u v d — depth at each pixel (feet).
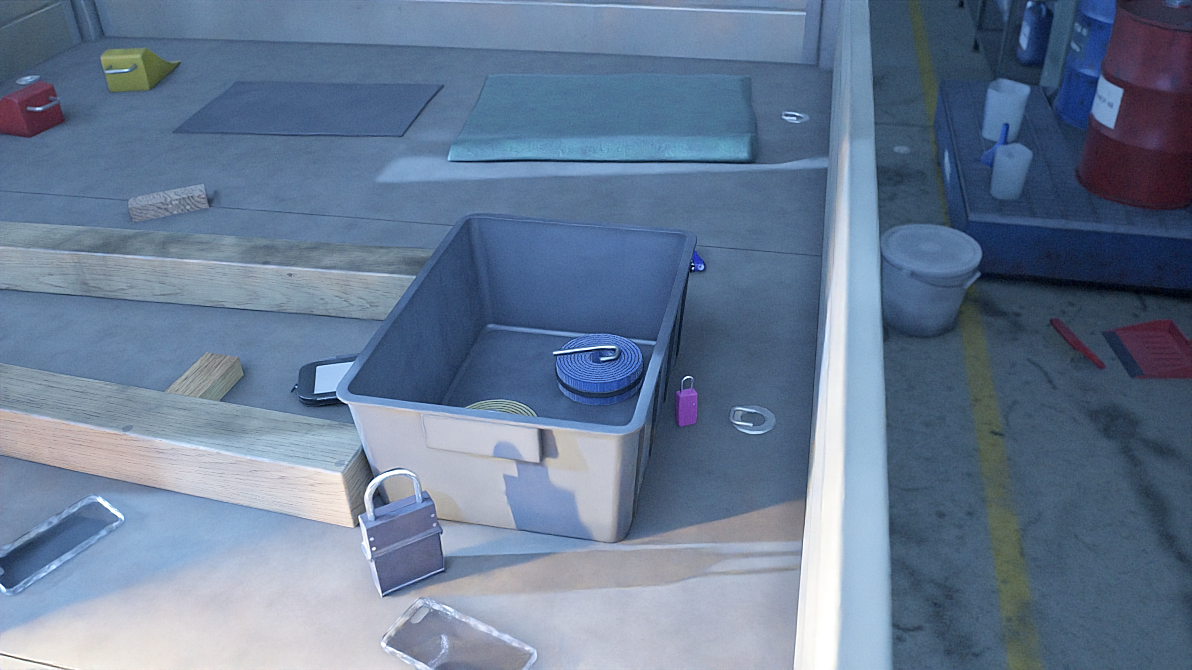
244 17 8.306
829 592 1.661
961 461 8.326
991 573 7.275
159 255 4.654
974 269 9.514
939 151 12.771
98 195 5.859
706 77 7.229
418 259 4.553
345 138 6.480
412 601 3.196
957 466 8.275
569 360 4.081
